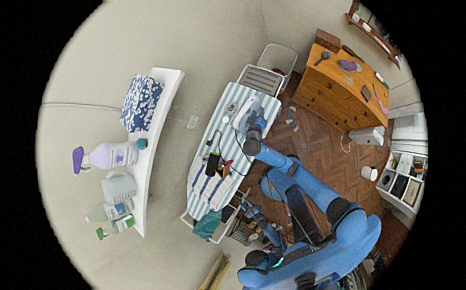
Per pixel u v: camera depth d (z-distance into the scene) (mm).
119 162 284
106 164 234
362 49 293
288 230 1530
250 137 511
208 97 755
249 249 1207
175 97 517
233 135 787
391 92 291
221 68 690
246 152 481
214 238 1206
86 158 165
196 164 887
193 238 1080
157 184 690
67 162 123
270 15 581
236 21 481
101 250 242
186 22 286
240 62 834
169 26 249
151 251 678
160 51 304
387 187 660
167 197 869
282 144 1510
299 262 242
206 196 881
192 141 856
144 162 342
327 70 534
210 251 1003
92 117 199
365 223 158
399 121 538
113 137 311
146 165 340
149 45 249
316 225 517
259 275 293
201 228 936
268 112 709
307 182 482
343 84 507
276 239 647
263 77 711
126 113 265
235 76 899
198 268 747
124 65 220
